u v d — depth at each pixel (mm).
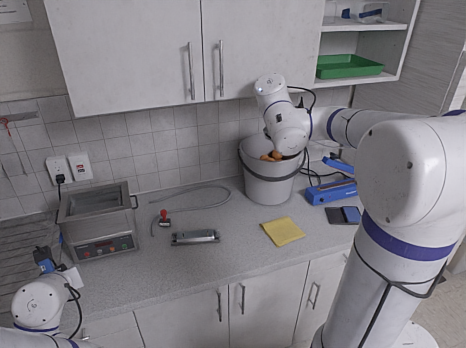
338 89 1560
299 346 1796
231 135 1494
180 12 859
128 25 832
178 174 1510
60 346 583
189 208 1387
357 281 492
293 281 1316
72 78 854
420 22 1154
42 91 1125
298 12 971
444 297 2069
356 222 1311
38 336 545
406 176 337
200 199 1456
